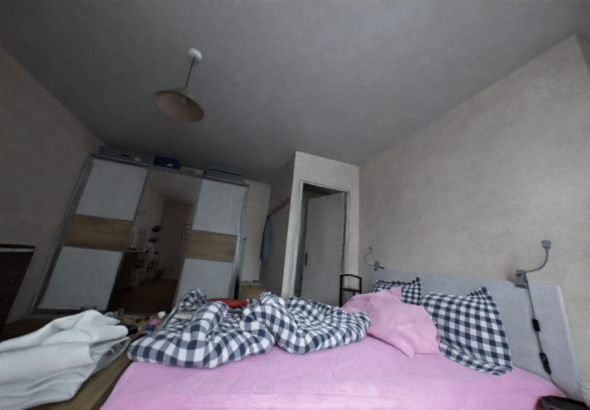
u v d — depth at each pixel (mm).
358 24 1368
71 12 1486
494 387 998
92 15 1491
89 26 1571
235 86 1985
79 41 1700
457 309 1409
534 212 1325
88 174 3095
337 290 2841
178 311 1468
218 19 1428
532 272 1288
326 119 2304
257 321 1091
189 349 835
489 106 1676
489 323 1268
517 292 1296
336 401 760
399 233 2316
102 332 801
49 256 2727
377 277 2441
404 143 2475
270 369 929
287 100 2090
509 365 1159
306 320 1381
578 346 1084
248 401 694
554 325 1135
